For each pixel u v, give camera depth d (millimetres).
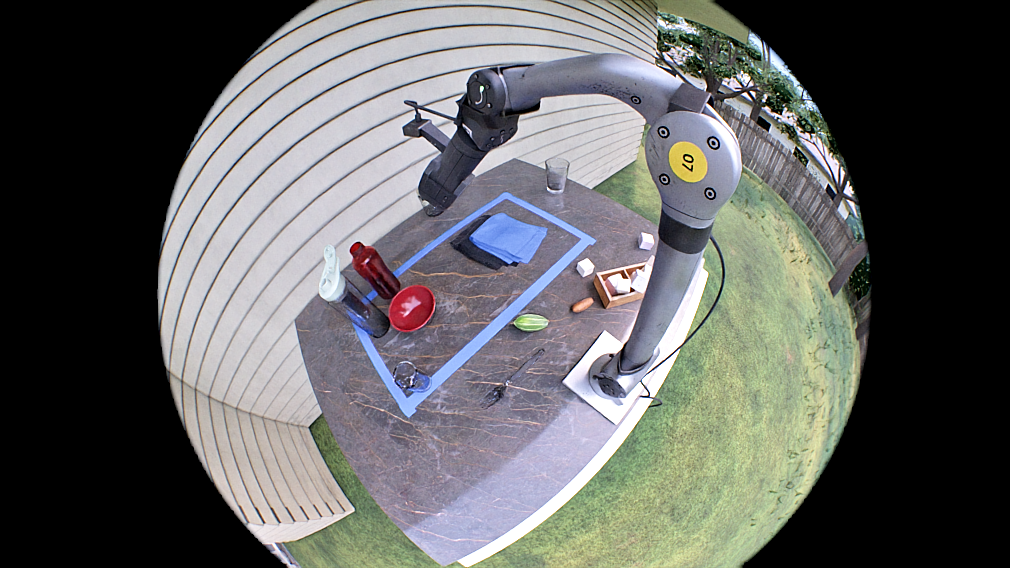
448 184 368
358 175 626
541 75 134
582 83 118
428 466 372
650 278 205
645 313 230
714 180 83
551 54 716
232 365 398
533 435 407
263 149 259
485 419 430
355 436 396
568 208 749
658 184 121
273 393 671
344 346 526
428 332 541
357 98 411
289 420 828
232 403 383
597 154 1740
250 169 254
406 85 501
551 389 456
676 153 93
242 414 436
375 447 387
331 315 583
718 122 72
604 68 94
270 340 597
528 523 299
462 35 433
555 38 629
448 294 595
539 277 605
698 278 573
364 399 450
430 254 675
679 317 514
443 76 559
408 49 375
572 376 456
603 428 401
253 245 396
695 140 77
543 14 463
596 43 759
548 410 433
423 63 462
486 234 662
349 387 465
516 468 371
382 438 401
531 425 419
